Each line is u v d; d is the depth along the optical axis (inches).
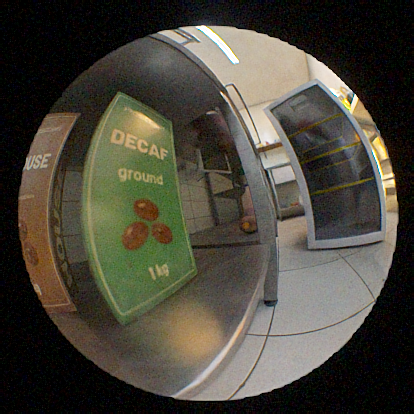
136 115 3.82
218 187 58.82
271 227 8.73
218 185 59.36
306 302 6.41
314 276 9.48
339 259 8.86
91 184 2.27
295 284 10.13
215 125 18.43
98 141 2.32
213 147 26.47
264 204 8.95
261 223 9.17
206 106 10.00
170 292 4.11
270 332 5.09
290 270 13.72
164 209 5.07
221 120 17.14
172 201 5.65
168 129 6.22
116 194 3.10
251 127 87.00
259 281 4.01
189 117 11.47
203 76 5.53
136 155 3.97
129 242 3.25
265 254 6.66
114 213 2.96
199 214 40.92
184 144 22.98
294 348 2.22
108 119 2.46
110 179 2.91
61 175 2.51
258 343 4.35
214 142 24.34
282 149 75.88
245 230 14.17
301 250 18.53
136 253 3.38
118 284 2.42
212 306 3.12
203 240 17.67
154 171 4.85
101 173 2.59
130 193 3.62
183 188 36.51
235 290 3.84
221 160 46.50
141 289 3.06
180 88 6.68
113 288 2.22
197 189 42.93
